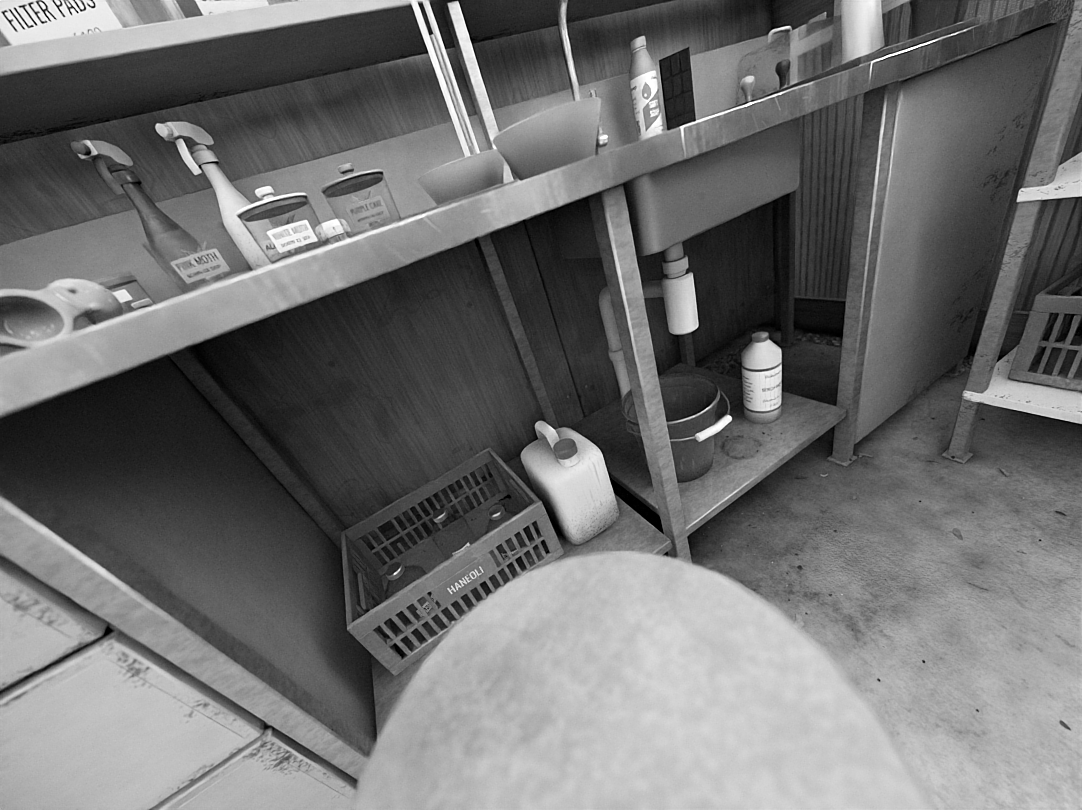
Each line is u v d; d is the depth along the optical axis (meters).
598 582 0.299
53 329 0.401
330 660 0.722
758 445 0.959
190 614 0.433
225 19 0.548
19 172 0.659
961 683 0.627
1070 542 0.746
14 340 0.365
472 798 0.211
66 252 0.673
